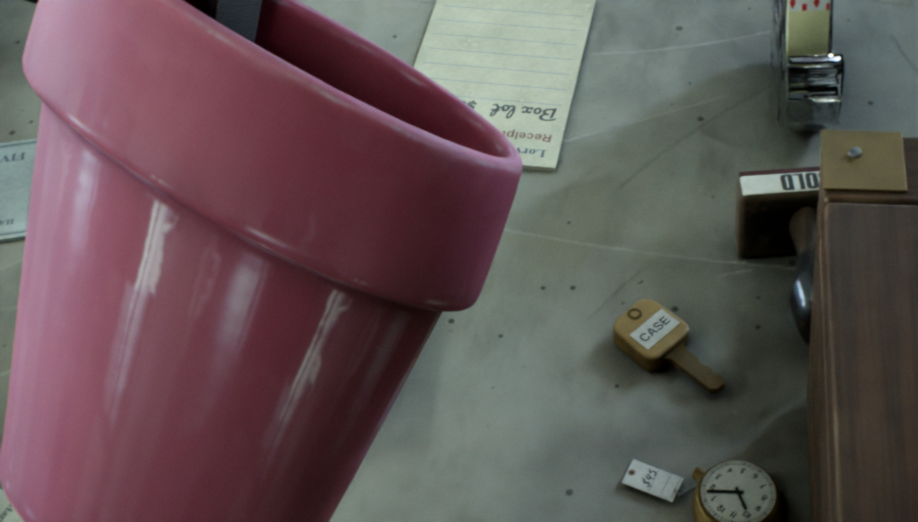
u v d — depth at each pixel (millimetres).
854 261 628
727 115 875
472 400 752
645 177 846
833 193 655
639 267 802
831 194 654
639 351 755
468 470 724
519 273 805
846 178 659
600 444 729
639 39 924
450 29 939
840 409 580
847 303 614
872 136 675
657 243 813
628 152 860
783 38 875
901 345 598
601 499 709
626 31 930
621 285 795
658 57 912
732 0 943
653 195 836
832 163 666
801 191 783
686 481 712
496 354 770
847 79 888
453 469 725
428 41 932
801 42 846
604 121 878
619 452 726
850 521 547
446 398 754
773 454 719
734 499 689
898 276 621
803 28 842
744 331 769
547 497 712
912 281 619
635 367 759
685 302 784
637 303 775
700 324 774
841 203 651
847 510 550
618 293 791
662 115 878
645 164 853
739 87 890
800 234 779
